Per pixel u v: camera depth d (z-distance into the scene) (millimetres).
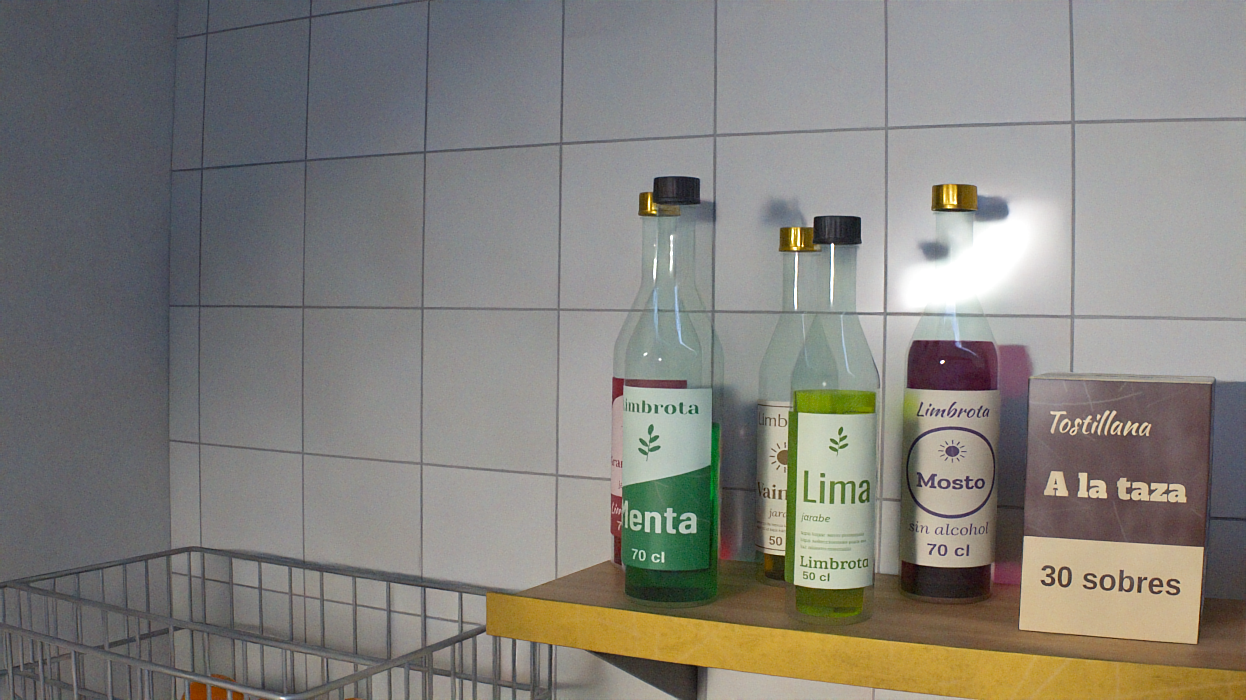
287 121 1290
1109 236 934
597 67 1128
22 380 1192
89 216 1266
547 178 1152
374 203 1239
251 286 1313
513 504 1172
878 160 1015
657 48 1101
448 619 1207
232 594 1244
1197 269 905
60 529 1236
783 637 798
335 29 1261
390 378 1233
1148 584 777
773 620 854
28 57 1184
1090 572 795
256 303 1310
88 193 1263
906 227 1006
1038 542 811
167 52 1355
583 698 1142
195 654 1362
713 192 1080
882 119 1013
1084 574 796
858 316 1024
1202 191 902
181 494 1365
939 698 996
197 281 1349
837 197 1031
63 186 1233
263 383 1307
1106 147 934
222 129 1331
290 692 1300
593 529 1135
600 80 1127
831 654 784
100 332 1283
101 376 1286
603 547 1131
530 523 1164
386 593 1155
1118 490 786
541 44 1153
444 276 1203
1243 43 885
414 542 1223
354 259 1251
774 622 849
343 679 821
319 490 1275
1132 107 924
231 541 1332
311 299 1277
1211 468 811
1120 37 927
